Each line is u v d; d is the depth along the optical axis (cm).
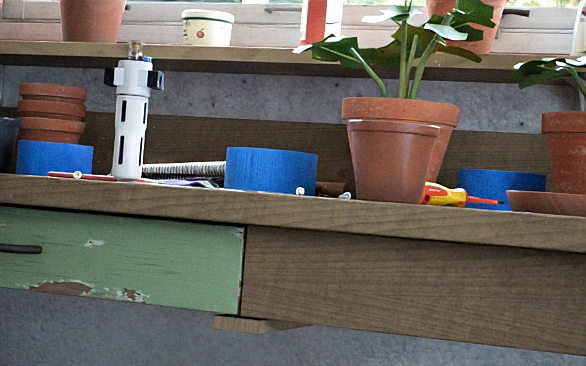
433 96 191.4
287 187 145.1
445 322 126.3
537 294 123.0
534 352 183.8
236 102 203.9
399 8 153.7
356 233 130.9
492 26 154.7
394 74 186.8
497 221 120.8
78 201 138.6
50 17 230.3
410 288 127.9
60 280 143.3
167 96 208.7
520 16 197.4
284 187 145.0
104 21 200.8
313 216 128.0
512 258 124.1
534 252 123.3
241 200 131.1
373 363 193.0
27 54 199.3
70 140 200.3
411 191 132.5
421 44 167.2
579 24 171.6
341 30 206.7
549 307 122.5
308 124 196.4
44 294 215.9
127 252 140.2
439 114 153.7
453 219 122.5
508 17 198.1
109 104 212.8
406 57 169.7
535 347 122.8
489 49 179.5
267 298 133.8
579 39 170.9
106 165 209.8
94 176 153.2
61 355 214.0
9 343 218.1
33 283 144.6
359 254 130.1
